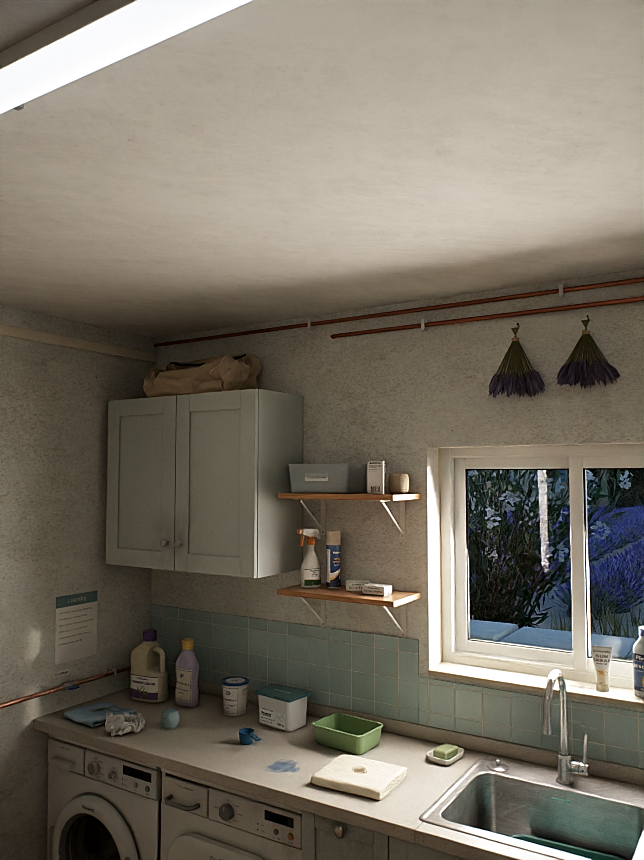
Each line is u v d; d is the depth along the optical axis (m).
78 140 1.382
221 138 1.376
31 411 2.800
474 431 2.513
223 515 2.695
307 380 2.904
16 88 1.091
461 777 2.210
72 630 2.924
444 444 2.571
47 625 2.827
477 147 1.414
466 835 1.859
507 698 2.392
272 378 2.999
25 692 2.733
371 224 1.851
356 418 2.771
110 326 3.116
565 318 2.366
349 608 2.741
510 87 1.194
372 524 2.708
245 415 2.655
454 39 1.062
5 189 1.618
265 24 1.026
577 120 1.305
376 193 1.646
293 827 2.146
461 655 2.618
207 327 3.140
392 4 0.982
